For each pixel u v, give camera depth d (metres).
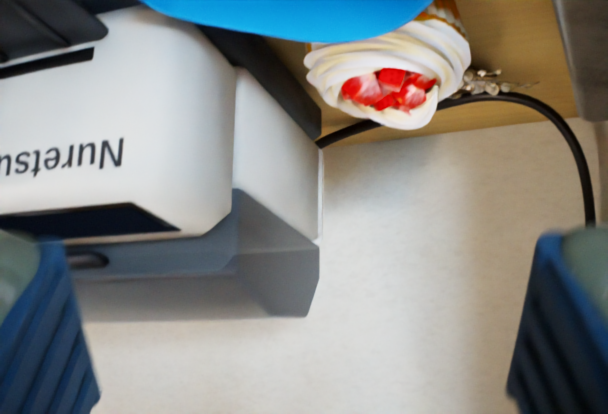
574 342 0.070
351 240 0.500
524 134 0.481
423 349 0.464
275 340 0.497
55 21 0.274
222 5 0.282
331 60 0.316
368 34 0.288
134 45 0.283
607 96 0.343
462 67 0.328
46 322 0.074
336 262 0.499
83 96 0.283
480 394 0.444
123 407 0.519
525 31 0.373
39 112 0.288
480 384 0.446
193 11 0.277
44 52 0.297
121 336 0.535
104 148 0.273
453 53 0.317
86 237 0.319
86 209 0.282
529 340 0.084
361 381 0.470
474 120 0.476
